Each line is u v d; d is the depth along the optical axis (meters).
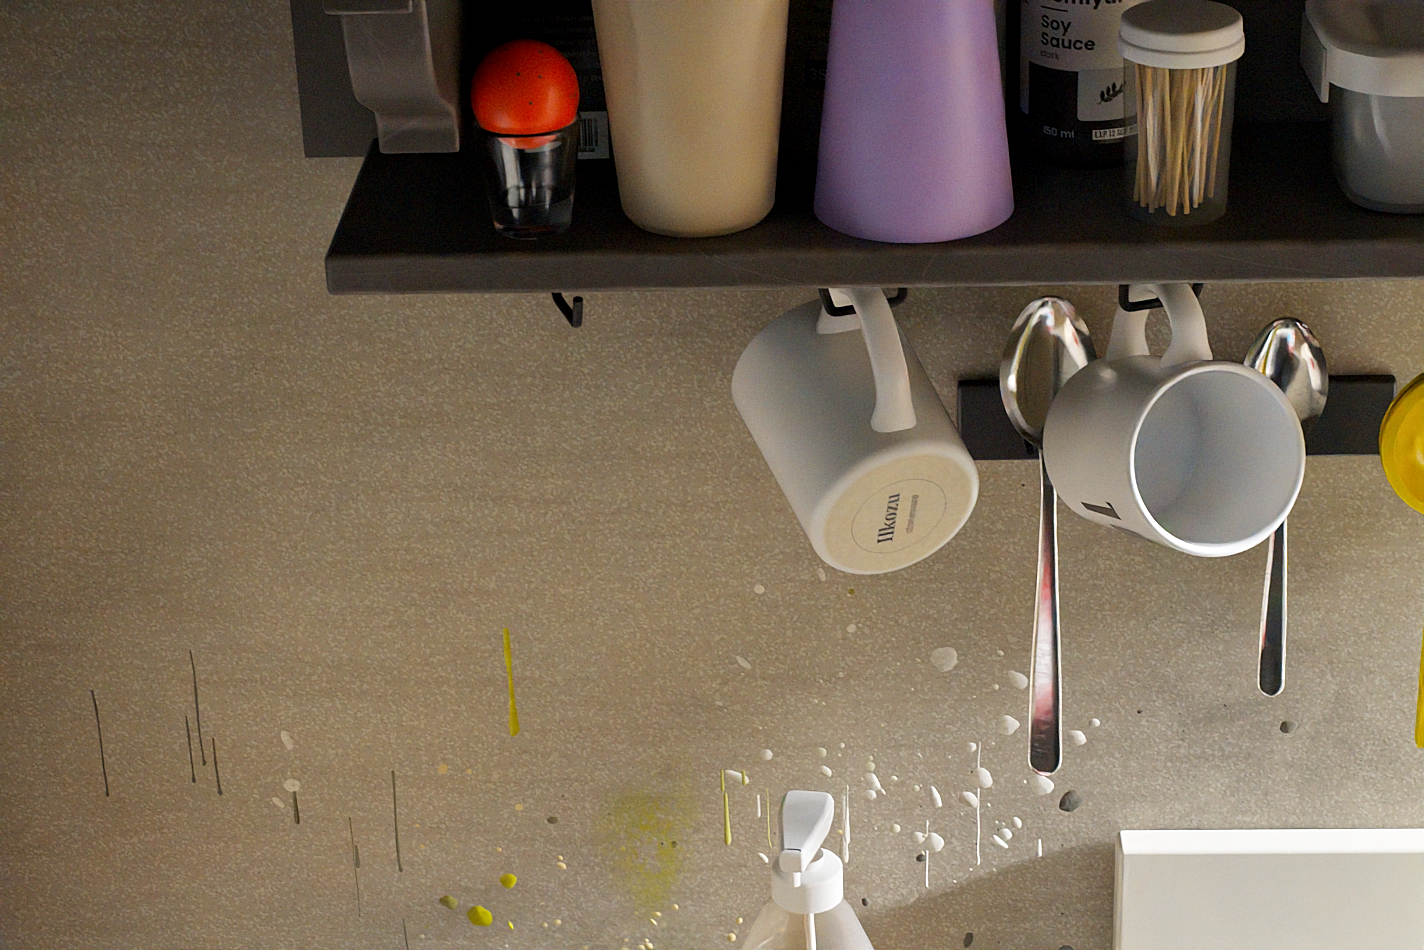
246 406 1.406
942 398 1.391
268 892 1.523
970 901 1.509
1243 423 1.299
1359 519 1.409
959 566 1.428
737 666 1.456
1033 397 1.376
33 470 1.425
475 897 1.520
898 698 1.460
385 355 1.392
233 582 1.447
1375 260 1.204
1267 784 1.473
